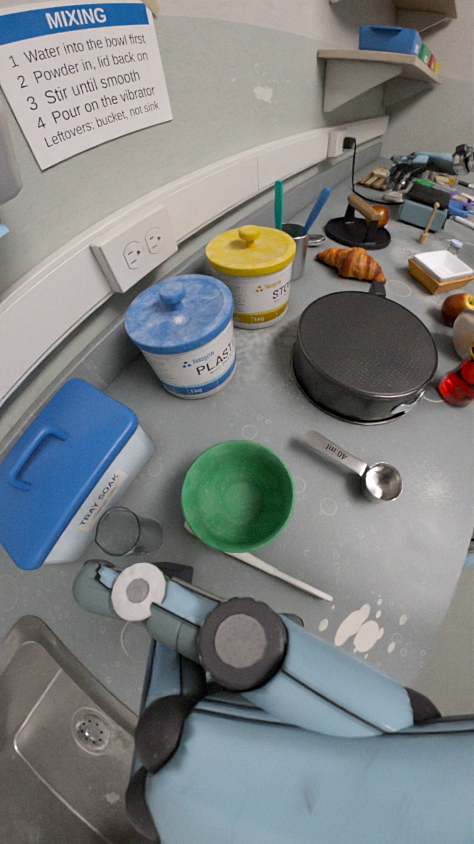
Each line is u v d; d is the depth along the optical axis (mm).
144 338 281
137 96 203
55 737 278
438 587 247
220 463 300
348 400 314
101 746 277
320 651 52
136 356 434
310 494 311
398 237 573
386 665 217
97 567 79
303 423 354
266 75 309
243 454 293
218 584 273
